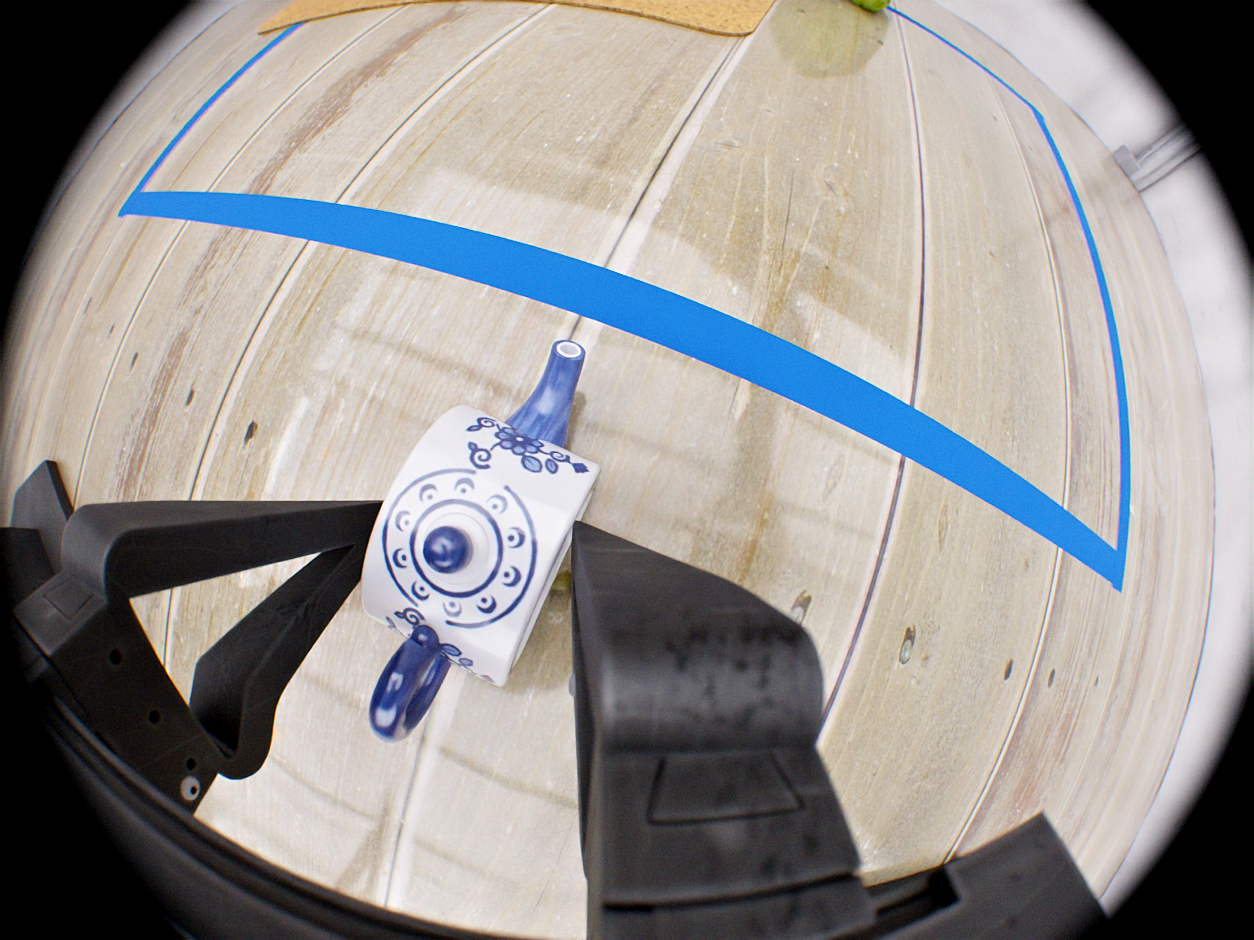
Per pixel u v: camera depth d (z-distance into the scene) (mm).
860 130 157
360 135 129
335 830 91
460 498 82
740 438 125
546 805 103
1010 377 143
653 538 118
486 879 96
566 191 132
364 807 95
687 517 120
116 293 105
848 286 138
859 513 125
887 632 121
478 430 92
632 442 121
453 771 102
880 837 109
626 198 134
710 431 124
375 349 117
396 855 93
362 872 89
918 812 112
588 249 129
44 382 88
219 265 115
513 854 99
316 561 77
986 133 182
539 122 137
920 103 174
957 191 159
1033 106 226
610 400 122
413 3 151
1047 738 122
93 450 95
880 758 114
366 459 113
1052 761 120
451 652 83
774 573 120
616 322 126
